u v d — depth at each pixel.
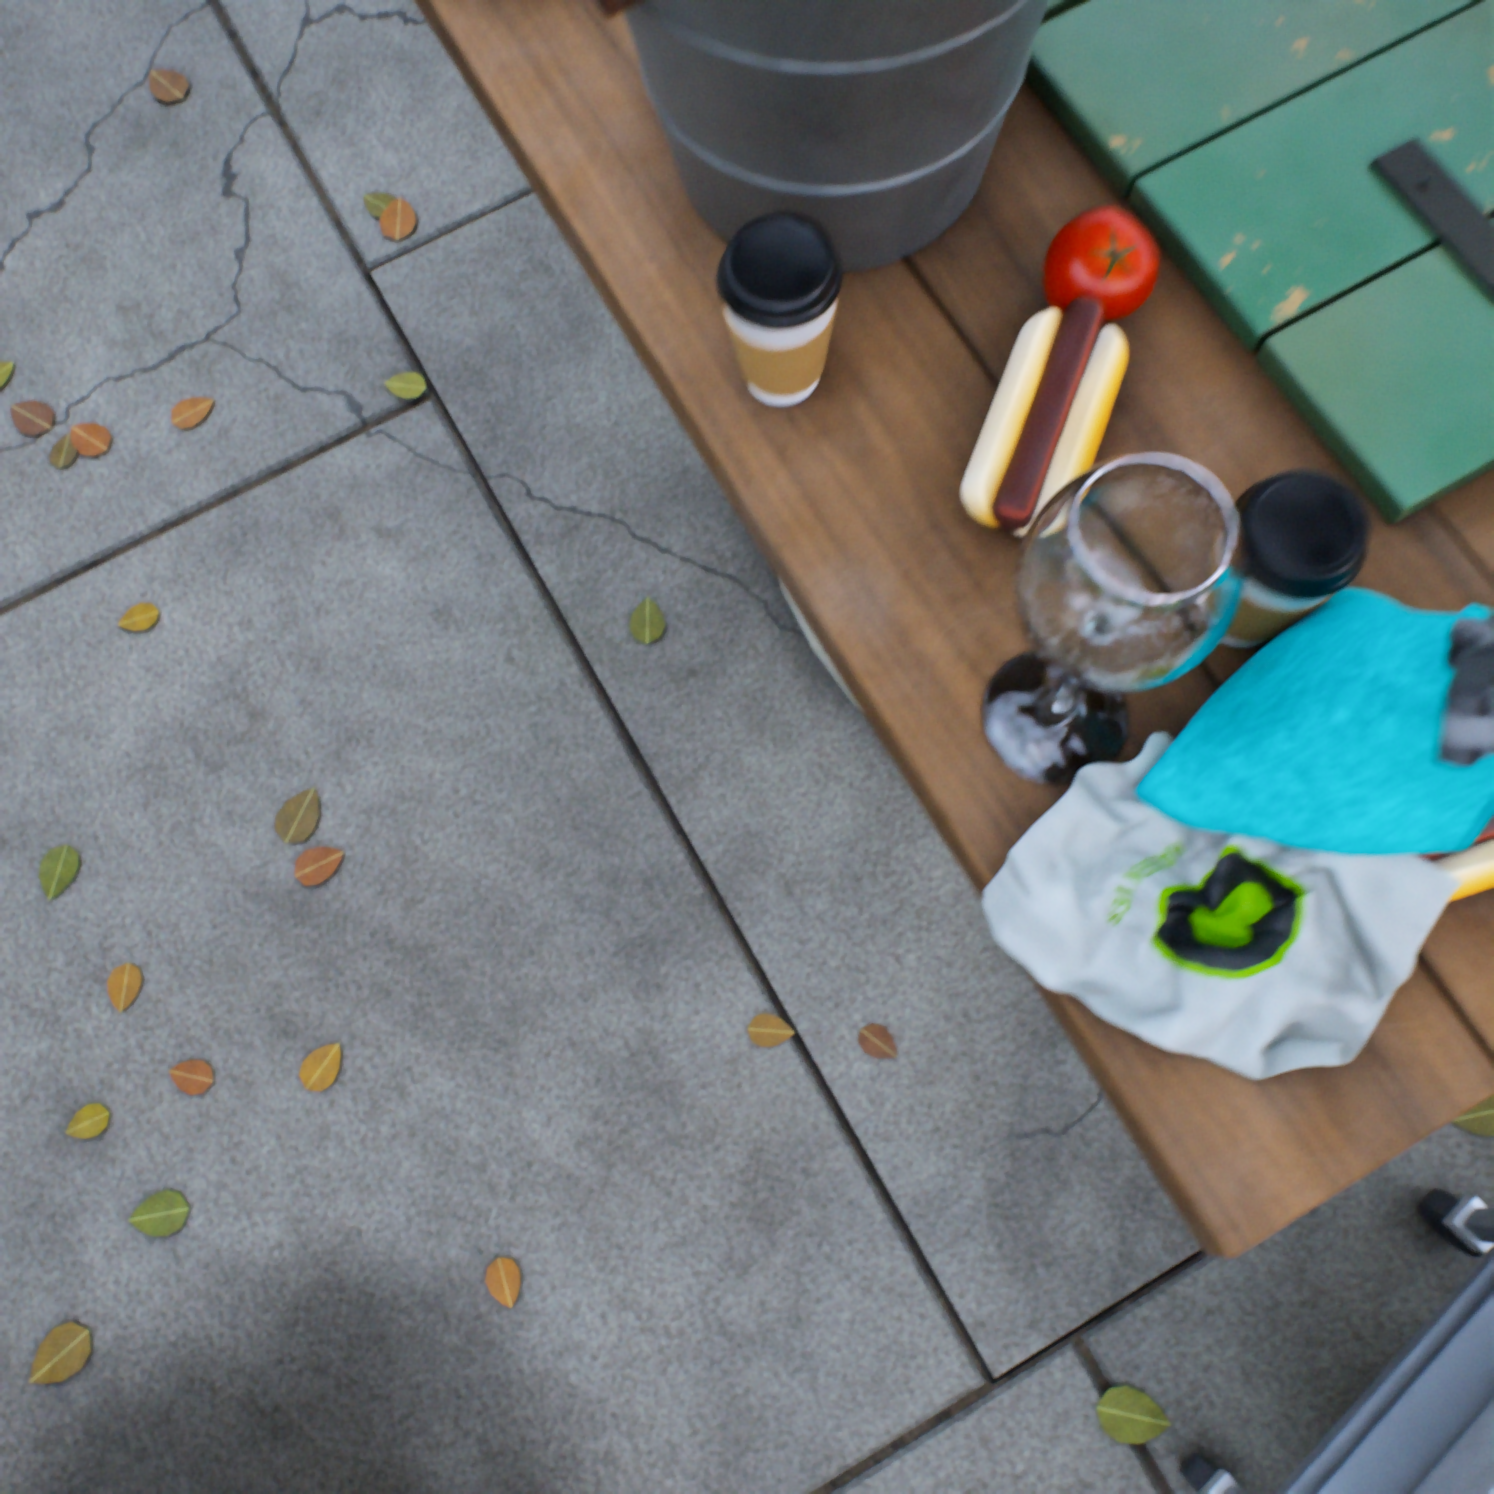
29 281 1.870
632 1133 1.470
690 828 1.576
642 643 1.654
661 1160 1.459
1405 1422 1.154
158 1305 1.435
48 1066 1.522
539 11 0.894
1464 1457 1.116
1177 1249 1.408
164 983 1.546
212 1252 1.450
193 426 1.783
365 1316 1.422
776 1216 1.436
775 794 1.585
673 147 0.783
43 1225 1.467
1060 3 0.849
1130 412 0.779
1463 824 0.606
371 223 1.875
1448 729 0.423
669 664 1.643
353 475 1.748
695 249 0.828
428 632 1.672
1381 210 0.785
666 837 1.574
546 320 1.810
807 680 1.628
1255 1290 1.392
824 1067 1.483
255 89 1.962
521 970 1.532
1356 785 0.591
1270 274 0.775
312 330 1.823
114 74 1.983
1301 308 0.767
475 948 1.543
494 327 1.810
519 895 1.560
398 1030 1.517
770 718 1.615
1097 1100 1.458
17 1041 1.533
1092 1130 1.449
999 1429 1.362
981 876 0.702
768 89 0.650
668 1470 1.363
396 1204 1.457
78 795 1.624
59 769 1.636
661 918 1.544
